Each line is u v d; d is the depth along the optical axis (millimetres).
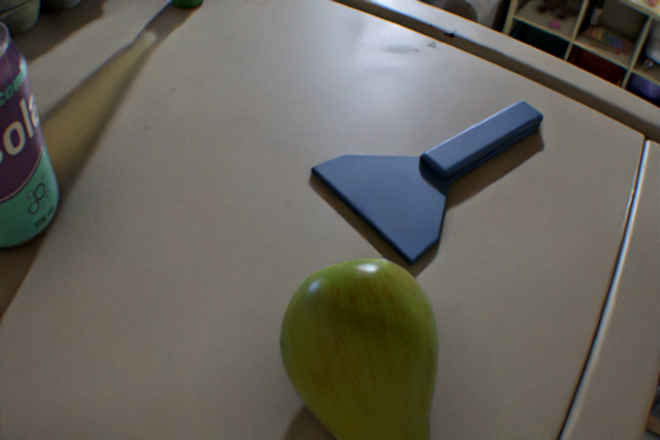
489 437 268
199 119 400
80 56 442
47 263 309
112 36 463
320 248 336
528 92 462
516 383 289
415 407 231
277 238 338
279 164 378
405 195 363
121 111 400
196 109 407
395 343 227
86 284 304
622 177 406
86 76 424
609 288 340
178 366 279
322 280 240
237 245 332
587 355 305
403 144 402
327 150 391
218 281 315
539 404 282
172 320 296
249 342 293
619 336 312
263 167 375
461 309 318
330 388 227
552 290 331
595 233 365
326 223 349
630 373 296
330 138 399
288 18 500
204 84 427
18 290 295
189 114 403
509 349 303
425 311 241
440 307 317
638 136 443
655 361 302
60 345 277
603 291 334
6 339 274
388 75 455
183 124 395
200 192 356
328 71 451
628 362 301
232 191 359
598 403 283
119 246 323
